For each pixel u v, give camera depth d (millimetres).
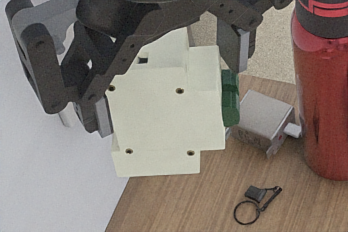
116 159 479
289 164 825
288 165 825
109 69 384
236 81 465
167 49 438
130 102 446
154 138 466
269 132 816
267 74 1905
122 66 387
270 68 1913
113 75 398
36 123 658
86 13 357
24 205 667
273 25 1986
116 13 365
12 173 640
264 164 830
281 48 1941
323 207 791
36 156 669
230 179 828
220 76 463
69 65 405
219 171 835
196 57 458
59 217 727
